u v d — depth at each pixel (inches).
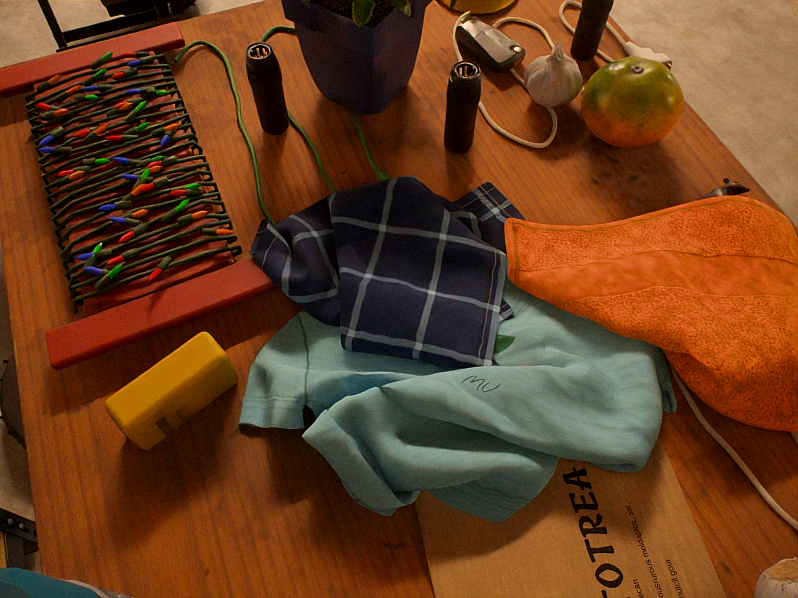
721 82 69.03
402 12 19.91
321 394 16.31
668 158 22.00
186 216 19.18
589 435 15.96
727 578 15.36
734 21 74.13
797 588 13.69
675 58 70.90
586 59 24.12
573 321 18.68
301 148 22.18
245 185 21.36
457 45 24.86
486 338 17.74
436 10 25.91
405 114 23.00
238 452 16.88
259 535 15.84
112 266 18.92
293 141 22.35
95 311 18.16
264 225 19.04
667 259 18.27
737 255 18.44
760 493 16.29
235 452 16.88
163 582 15.29
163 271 18.35
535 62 22.12
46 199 21.06
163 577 15.35
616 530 15.72
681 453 16.88
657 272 18.07
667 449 16.94
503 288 19.33
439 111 23.08
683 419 17.35
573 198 21.12
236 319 18.85
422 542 15.77
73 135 21.52
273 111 21.34
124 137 20.76
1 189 21.27
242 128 22.44
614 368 17.56
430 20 25.60
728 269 18.31
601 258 19.17
